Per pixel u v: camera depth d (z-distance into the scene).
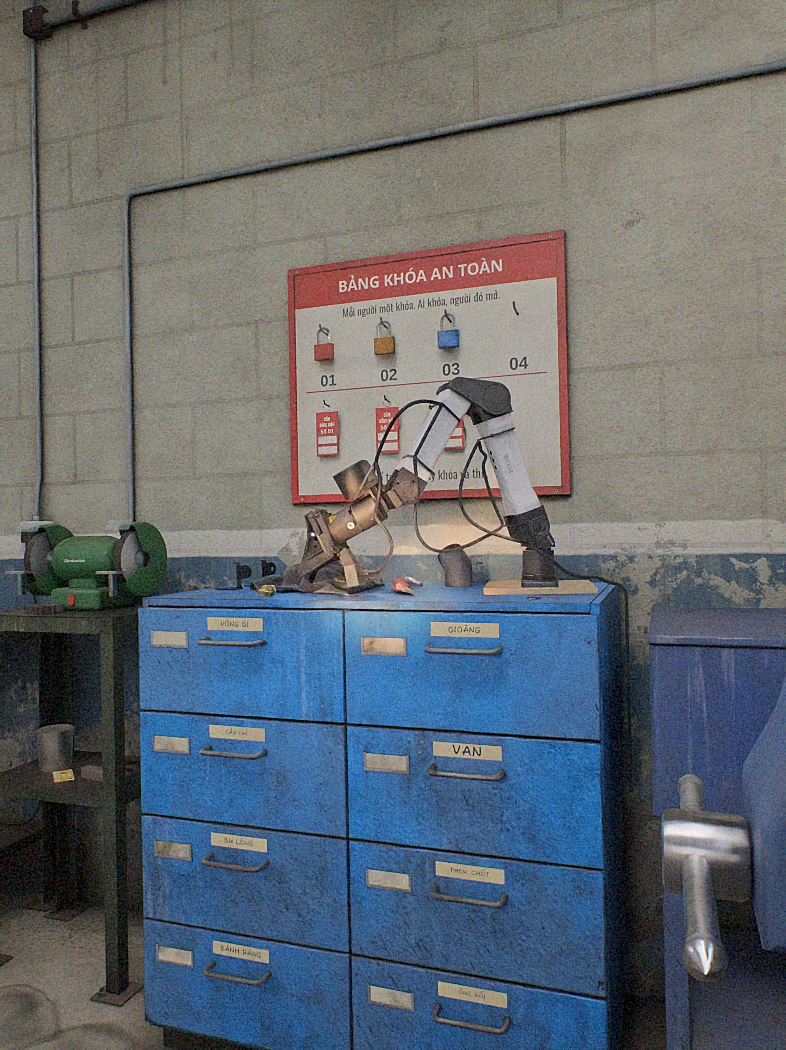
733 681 1.207
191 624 1.523
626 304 1.742
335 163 1.980
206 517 2.103
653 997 1.718
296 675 1.446
